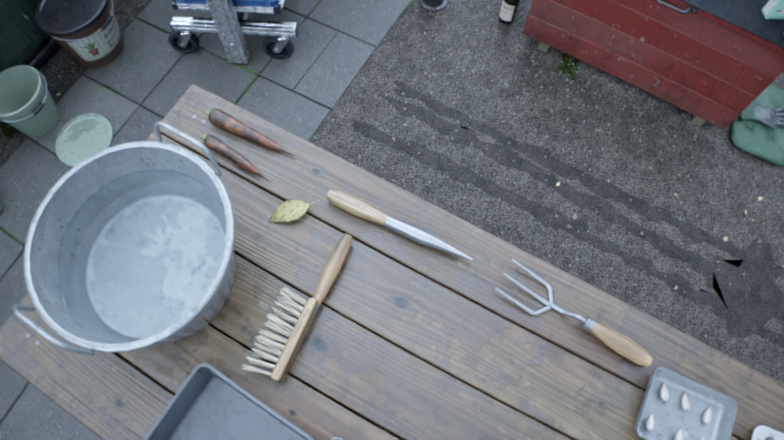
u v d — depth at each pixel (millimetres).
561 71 2159
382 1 2298
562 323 928
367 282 956
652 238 1872
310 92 2101
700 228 1887
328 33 2223
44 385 871
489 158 1996
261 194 1023
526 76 2148
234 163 1048
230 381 817
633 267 1831
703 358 900
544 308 933
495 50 2199
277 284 952
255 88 2110
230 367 894
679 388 879
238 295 943
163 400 868
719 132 2055
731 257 1841
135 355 898
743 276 1812
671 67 1886
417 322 929
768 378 884
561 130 2046
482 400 876
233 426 853
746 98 1808
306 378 888
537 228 1888
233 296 943
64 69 2157
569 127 2054
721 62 1747
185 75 2135
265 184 1030
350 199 987
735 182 1964
